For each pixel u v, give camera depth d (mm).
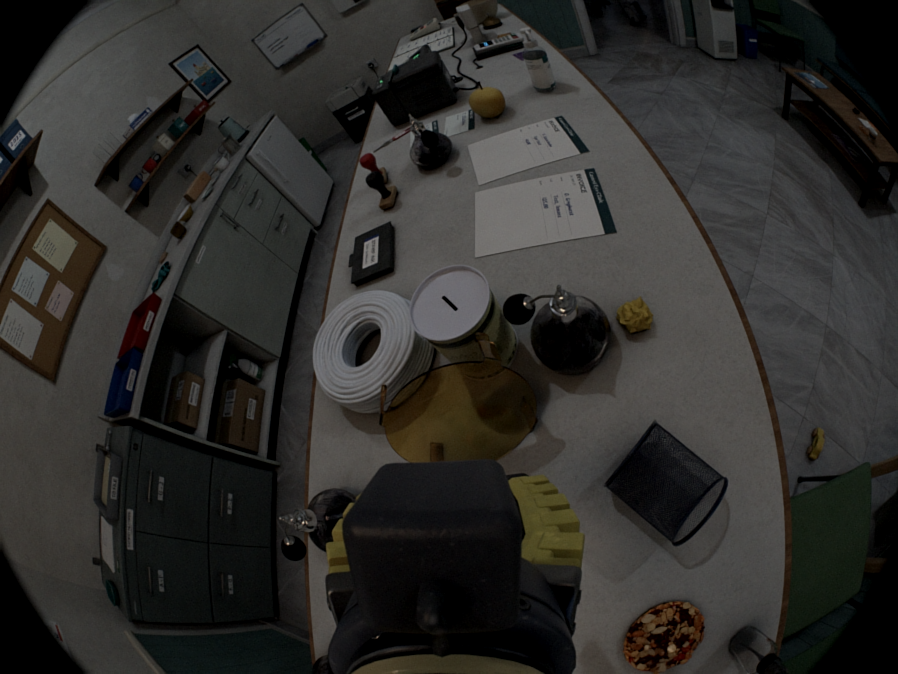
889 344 579
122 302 1318
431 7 1974
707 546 242
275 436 1771
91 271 1105
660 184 441
